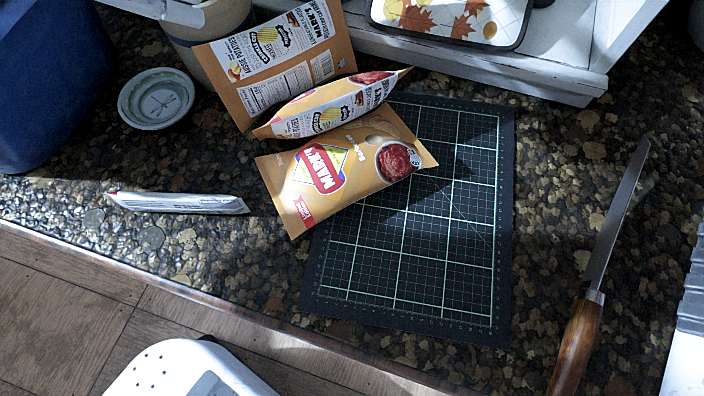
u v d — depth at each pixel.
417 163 0.437
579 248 0.431
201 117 0.505
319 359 1.220
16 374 1.210
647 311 0.404
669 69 0.530
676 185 0.461
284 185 0.424
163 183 0.468
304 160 0.425
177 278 0.422
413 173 0.467
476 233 0.436
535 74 0.463
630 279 0.417
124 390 0.850
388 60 0.541
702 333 0.086
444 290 0.411
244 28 0.449
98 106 0.514
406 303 0.406
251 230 0.443
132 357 1.227
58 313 1.283
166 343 0.891
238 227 0.444
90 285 1.319
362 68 0.535
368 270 0.420
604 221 0.427
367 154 0.424
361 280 0.416
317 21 0.456
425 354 0.389
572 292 0.412
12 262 1.353
